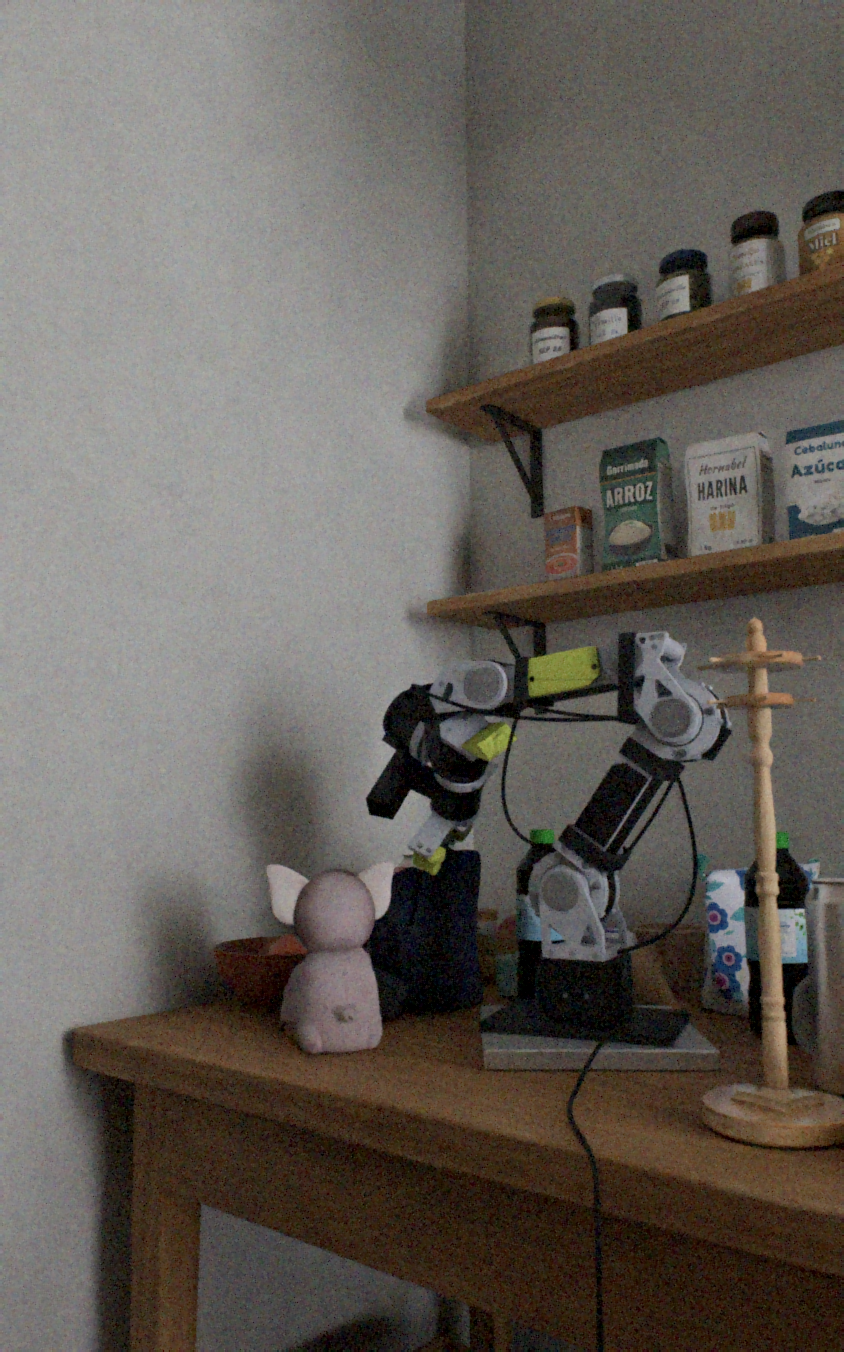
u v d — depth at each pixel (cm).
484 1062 89.9
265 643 136.5
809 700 75.7
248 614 134.6
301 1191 91.7
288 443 143.0
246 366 138.1
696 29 156.0
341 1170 89.0
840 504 121.9
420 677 161.1
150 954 118.6
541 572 164.6
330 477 149.0
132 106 127.0
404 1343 145.6
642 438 155.1
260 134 143.9
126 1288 112.6
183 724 125.0
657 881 146.6
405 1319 146.2
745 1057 94.2
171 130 131.5
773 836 75.7
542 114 173.4
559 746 159.3
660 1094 82.1
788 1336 64.1
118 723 117.9
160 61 131.0
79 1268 108.6
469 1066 91.3
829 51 142.2
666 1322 69.2
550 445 165.8
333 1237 88.8
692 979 131.5
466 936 120.8
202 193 134.6
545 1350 150.8
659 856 146.8
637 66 162.1
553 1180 70.2
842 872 130.6
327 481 148.4
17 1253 103.5
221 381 134.4
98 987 113.1
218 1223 122.8
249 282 139.8
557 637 161.4
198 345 131.9
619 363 142.1
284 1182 93.2
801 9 145.4
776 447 141.5
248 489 136.5
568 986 96.9
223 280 136.2
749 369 144.2
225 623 131.5
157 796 121.2
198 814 125.6
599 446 159.9
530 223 172.8
